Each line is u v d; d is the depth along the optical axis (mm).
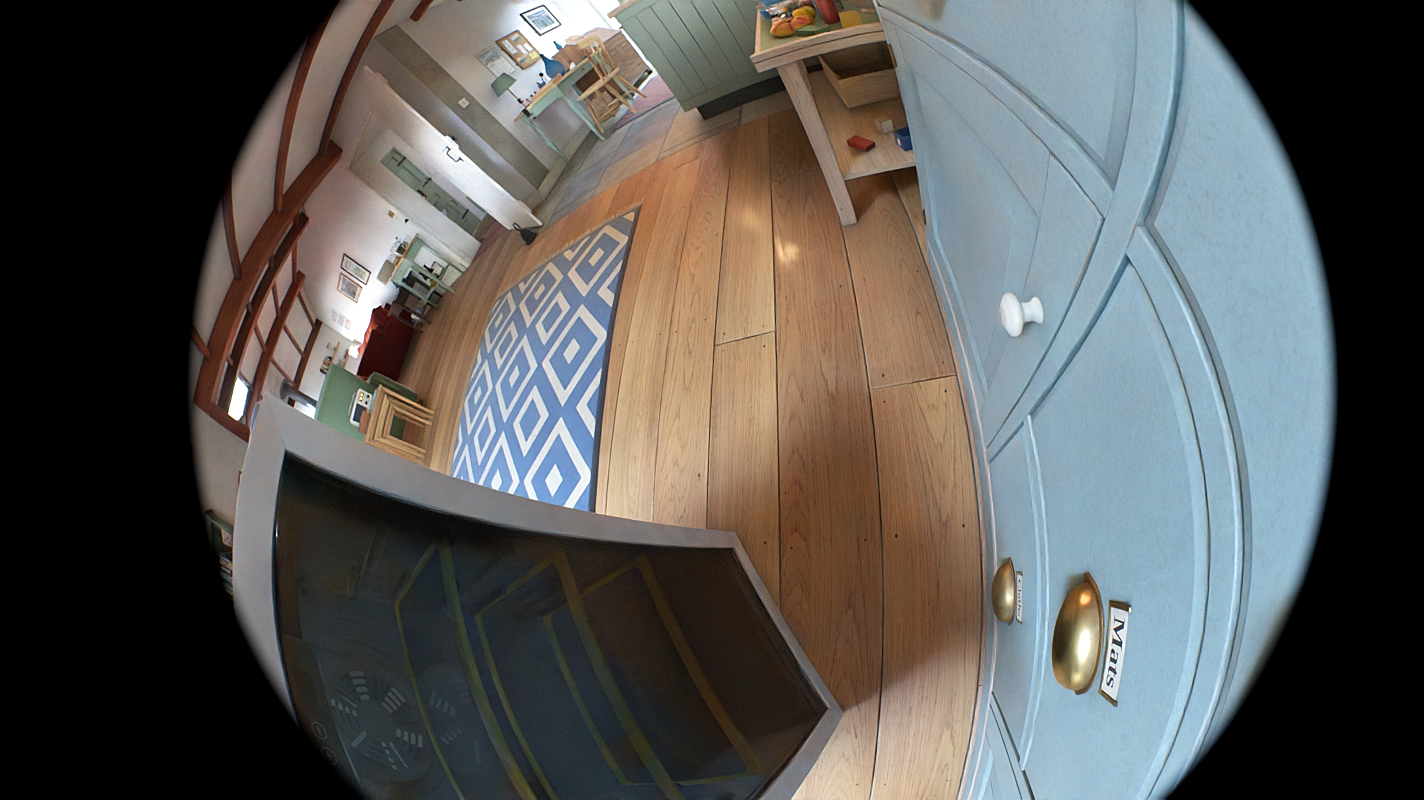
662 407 1015
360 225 1920
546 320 1503
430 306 3345
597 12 2364
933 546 622
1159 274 83
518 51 1832
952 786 349
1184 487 75
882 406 773
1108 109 71
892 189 991
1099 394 162
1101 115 78
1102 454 161
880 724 498
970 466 649
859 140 865
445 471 1562
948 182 422
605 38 2419
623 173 1859
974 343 559
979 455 616
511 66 1820
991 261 350
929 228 693
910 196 954
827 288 944
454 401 1791
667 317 1147
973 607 538
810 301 949
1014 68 127
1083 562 176
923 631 559
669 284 1209
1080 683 119
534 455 1186
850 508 719
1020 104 147
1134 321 112
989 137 224
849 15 464
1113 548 136
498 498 306
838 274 947
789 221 1100
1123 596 111
